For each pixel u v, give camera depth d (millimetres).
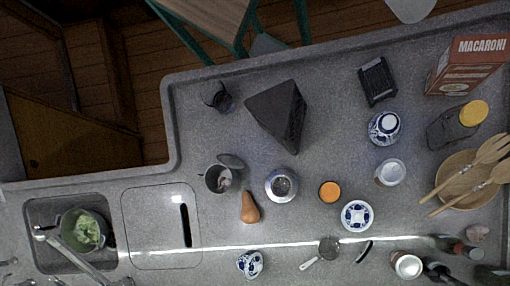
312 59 852
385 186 821
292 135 793
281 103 708
